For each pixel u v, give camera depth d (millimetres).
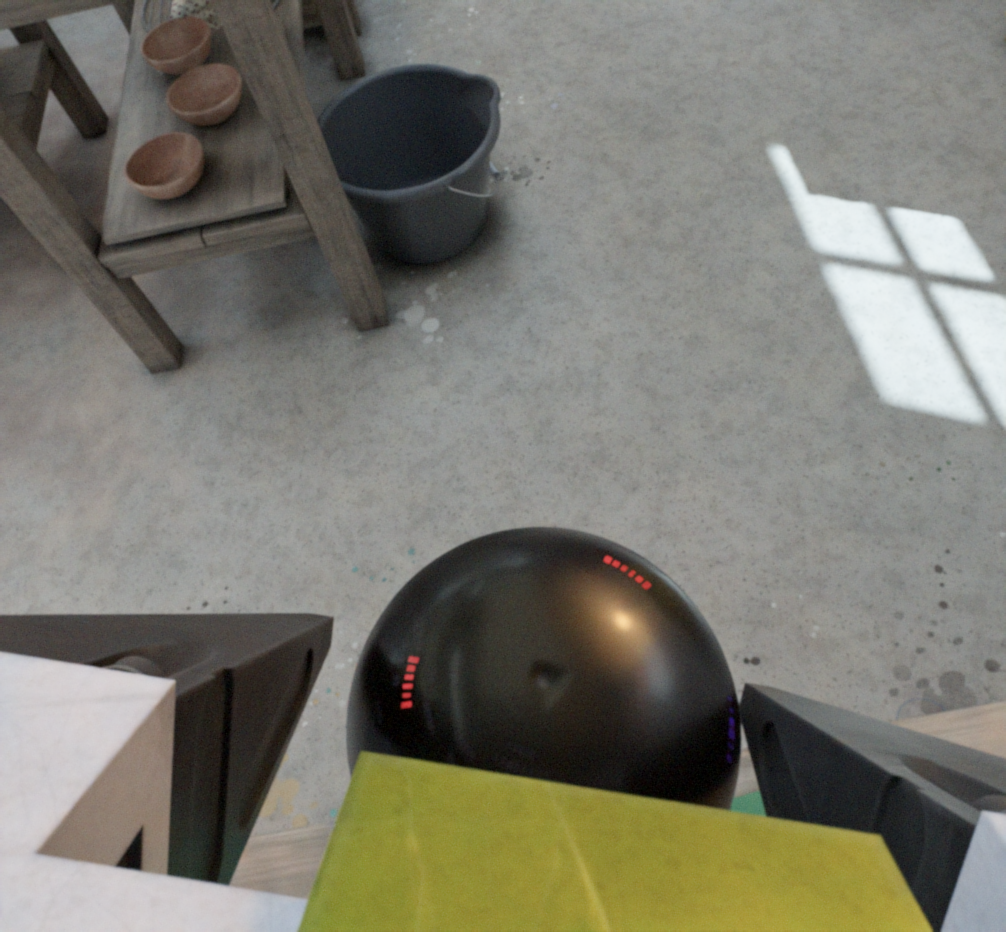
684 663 115
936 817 73
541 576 119
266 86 1152
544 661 111
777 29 1877
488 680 110
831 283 1511
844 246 1548
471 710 109
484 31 2022
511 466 1414
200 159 1332
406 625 120
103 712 63
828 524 1286
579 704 109
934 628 1188
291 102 1178
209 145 1426
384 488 1426
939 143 1642
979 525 1253
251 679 91
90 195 1920
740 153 1702
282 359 1599
